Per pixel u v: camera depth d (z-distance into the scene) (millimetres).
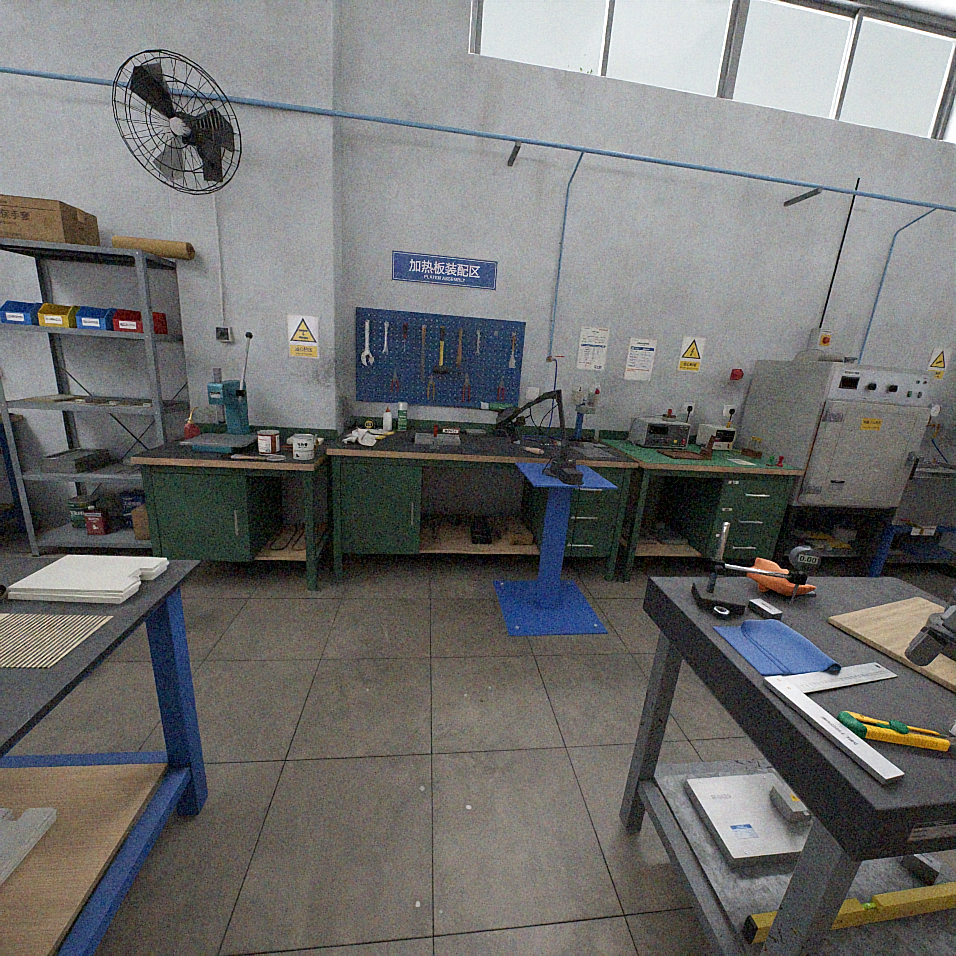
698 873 1004
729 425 3110
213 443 2245
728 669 834
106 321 2332
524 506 3172
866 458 2715
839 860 639
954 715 725
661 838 1104
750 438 3209
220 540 2277
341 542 2498
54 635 804
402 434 2824
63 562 1010
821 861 664
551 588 2386
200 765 1234
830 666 823
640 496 2641
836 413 2597
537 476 2171
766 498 2755
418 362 2935
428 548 2643
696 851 1040
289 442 2573
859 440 2673
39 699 666
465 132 2386
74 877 904
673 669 1127
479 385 3028
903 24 2884
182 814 1226
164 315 2546
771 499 2761
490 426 3111
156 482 2156
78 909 860
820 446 2654
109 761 1178
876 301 3214
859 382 2628
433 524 2997
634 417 3148
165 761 1192
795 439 2814
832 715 708
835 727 667
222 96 2208
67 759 1173
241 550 2306
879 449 2709
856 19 2850
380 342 2871
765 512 2783
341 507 2431
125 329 2345
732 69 2815
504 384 3047
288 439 2578
